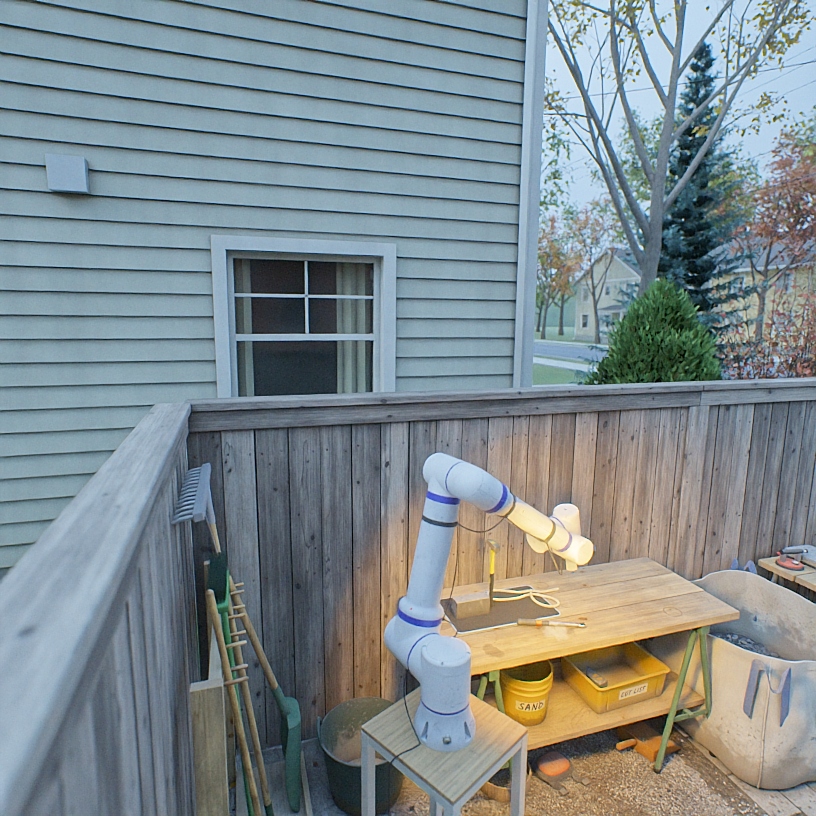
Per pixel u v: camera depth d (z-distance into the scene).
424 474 1.880
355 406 2.491
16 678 0.545
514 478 2.830
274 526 2.476
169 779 1.443
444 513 1.807
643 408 2.998
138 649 1.098
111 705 0.863
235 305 3.969
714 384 3.114
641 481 3.095
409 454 2.627
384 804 2.341
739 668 2.512
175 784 1.565
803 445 3.457
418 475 2.658
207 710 1.549
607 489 3.028
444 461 1.823
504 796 2.406
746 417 3.270
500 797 2.411
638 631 2.360
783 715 2.402
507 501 1.754
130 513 0.998
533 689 2.413
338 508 2.559
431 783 1.545
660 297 4.552
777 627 3.123
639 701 2.623
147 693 1.180
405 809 2.375
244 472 2.397
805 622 2.960
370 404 2.499
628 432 3.012
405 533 2.686
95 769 0.762
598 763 2.627
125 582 0.920
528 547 2.924
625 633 2.344
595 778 2.541
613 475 3.025
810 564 3.335
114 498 1.079
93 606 0.680
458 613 2.438
